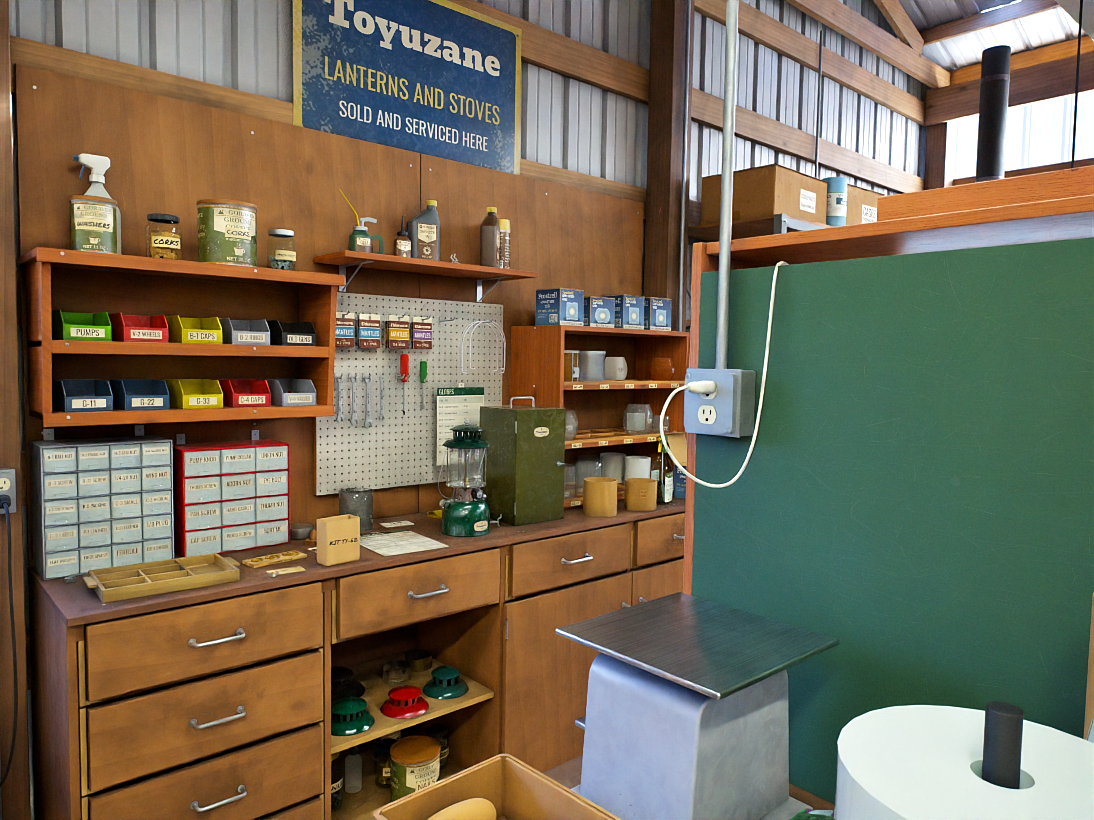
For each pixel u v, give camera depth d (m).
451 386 2.820
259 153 2.332
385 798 2.413
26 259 1.863
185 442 2.239
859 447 1.076
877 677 1.066
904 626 1.036
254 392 2.295
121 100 2.079
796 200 3.422
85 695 1.666
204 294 2.238
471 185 2.854
